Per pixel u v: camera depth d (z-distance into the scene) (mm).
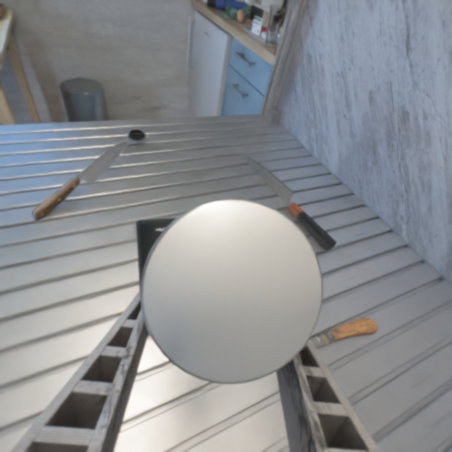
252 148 863
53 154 684
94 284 466
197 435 356
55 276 464
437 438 391
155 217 599
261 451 349
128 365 59
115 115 2125
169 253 57
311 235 645
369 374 438
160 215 602
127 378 59
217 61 1635
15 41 1598
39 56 1690
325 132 832
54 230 528
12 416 333
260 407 392
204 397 379
